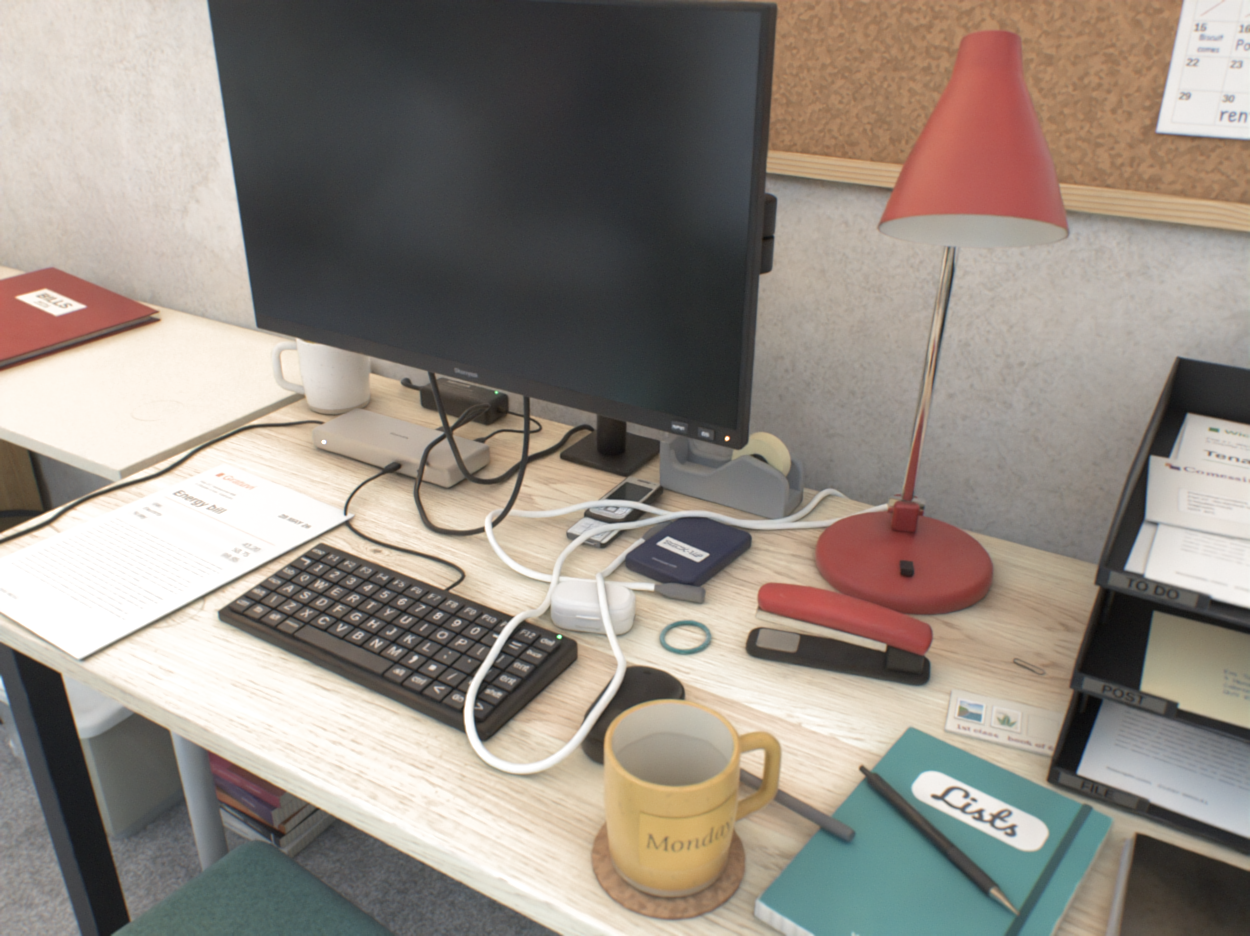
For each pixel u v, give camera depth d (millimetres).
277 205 1006
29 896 1579
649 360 856
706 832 644
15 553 1031
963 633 931
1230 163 883
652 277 825
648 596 978
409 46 859
